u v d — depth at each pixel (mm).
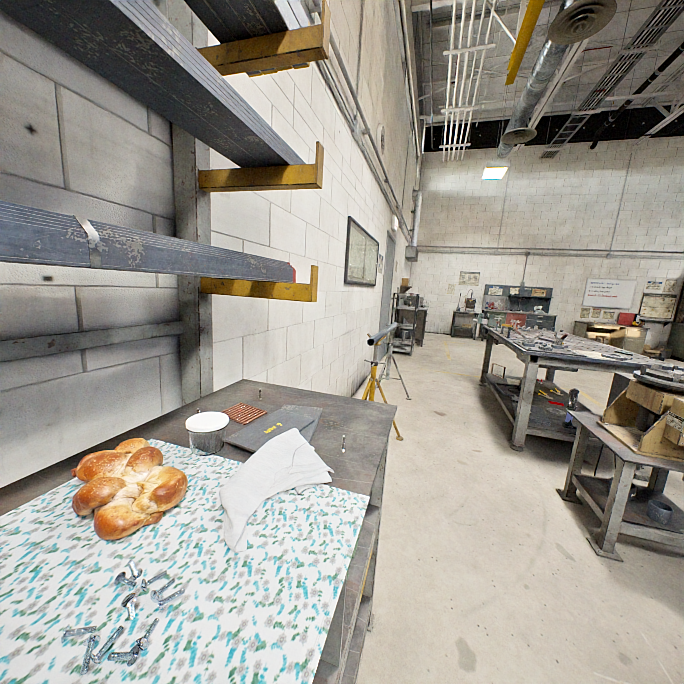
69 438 678
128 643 300
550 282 8159
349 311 2880
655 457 1412
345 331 2826
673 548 1552
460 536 1539
